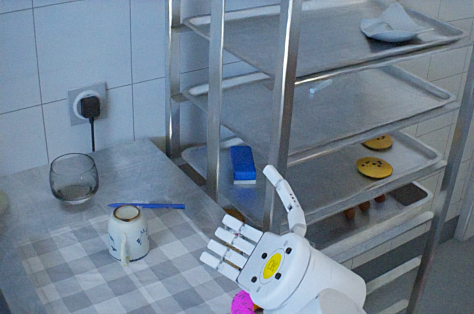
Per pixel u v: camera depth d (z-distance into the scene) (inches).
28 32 43.20
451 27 49.08
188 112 55.14
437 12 69.52
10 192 43.97
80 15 45.02
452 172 52.90
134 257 37.87
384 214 57.10
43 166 47.37
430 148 54.74
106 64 48.21
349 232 50.31
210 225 42.00
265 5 50.39
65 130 48.68
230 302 35.48
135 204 43.10
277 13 50.72
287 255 23.27
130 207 38.27
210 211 43.43
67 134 48.95
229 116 46.93
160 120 53.75
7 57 43.08
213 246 32.71
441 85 76.51
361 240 52.67
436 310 82.96
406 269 58.86
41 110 46.64
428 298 85.17
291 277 22.38
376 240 53.34
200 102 47.09
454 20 72.19
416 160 54.21
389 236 53.91
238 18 48.74
